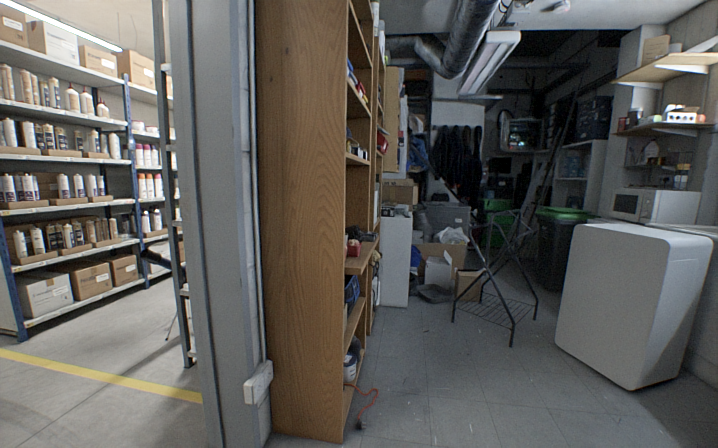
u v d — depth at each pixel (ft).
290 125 3.177
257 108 3.205
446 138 14.356
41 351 5.535
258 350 3.595
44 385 4.623
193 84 2.789
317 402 3.791
